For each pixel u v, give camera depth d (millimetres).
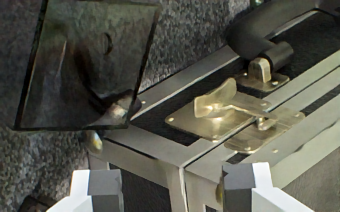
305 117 614
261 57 660
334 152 616
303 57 687
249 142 588
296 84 650
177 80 671
